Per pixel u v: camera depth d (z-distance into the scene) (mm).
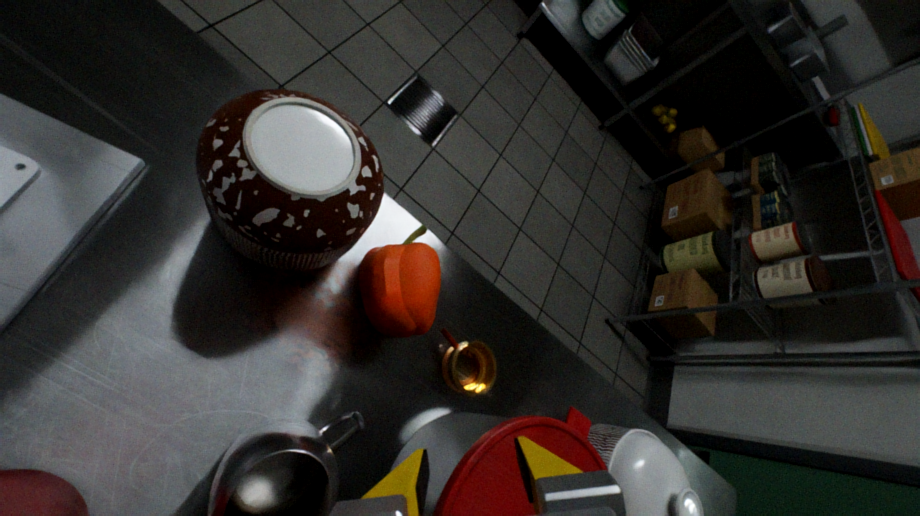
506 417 372
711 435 1529
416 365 337
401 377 326
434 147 1597
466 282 393
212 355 258
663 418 1745
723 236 1809
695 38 2273
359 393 303
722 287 1946
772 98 2323
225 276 276
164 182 272
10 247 215
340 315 313
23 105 236
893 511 1042
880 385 1226
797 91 1743
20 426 204
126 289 244
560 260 1826
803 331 1510
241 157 195
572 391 429
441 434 331
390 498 125
